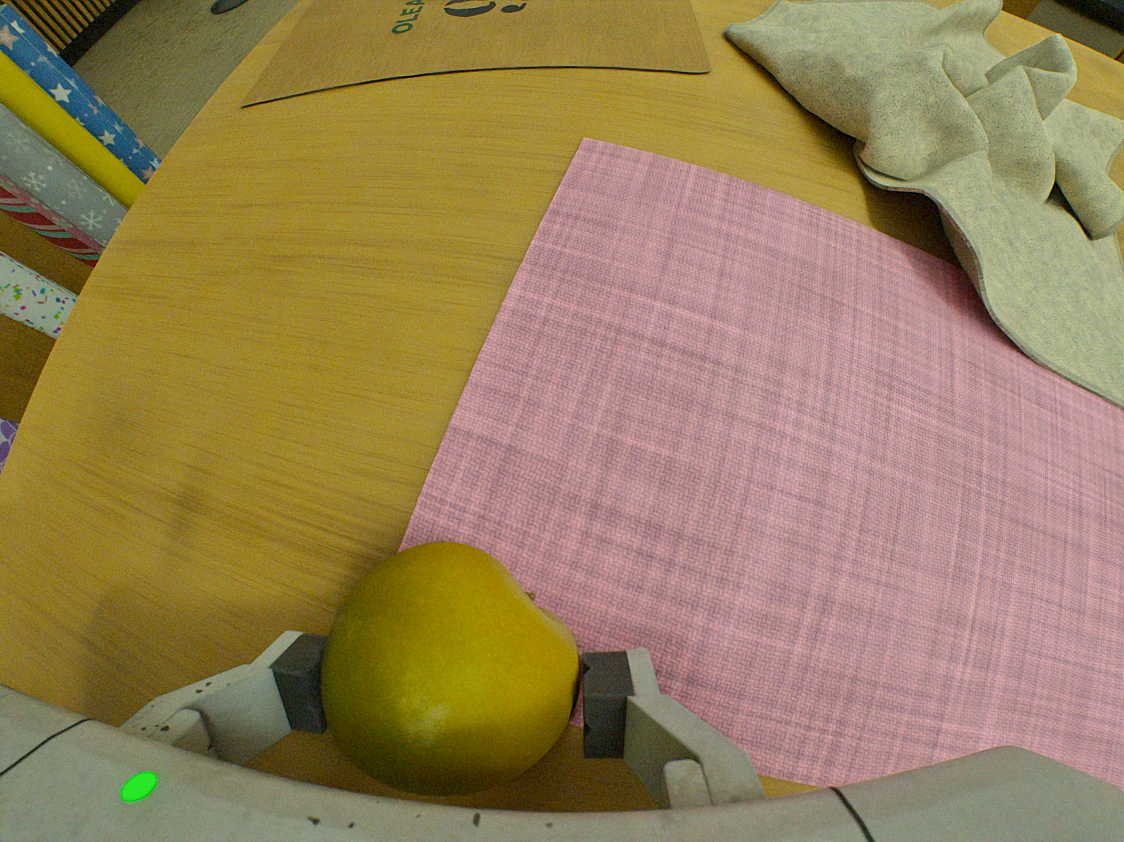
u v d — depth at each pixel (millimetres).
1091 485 113
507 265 151
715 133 167
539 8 203
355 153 174
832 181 158
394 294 150
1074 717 92
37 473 139
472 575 80
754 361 134
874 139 142
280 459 135
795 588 114
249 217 168
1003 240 142
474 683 64
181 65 1536
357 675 65
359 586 81
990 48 195
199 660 116
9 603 122
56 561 127
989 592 107
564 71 184
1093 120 156
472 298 147
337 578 123
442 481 128
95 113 281
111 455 139
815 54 154
